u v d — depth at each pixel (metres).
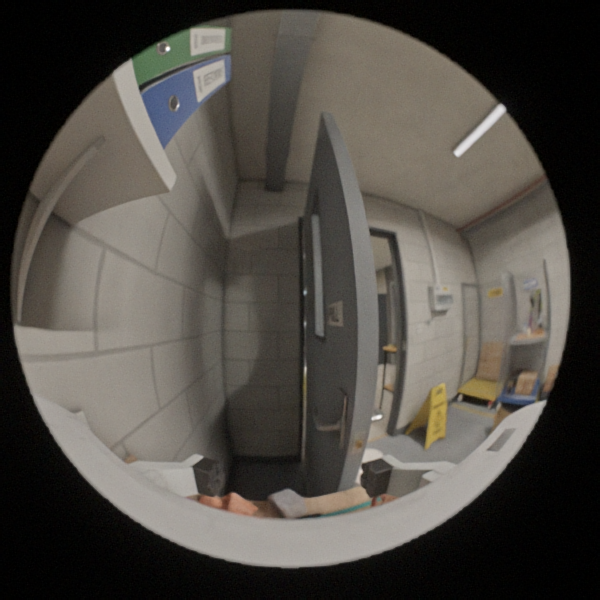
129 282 0.280
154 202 0.335
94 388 0.125
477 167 0.632
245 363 1.117
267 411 1.067
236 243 1.256
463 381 1.326
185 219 0.542
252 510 0.119
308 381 0.968
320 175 0.594
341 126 0.799
